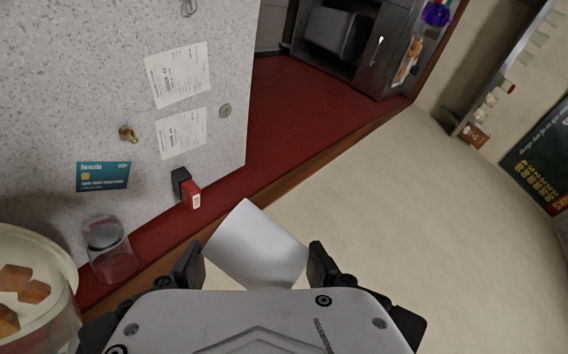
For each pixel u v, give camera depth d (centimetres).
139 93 21.8
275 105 78.7
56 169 17.9
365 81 102.4
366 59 94.5
